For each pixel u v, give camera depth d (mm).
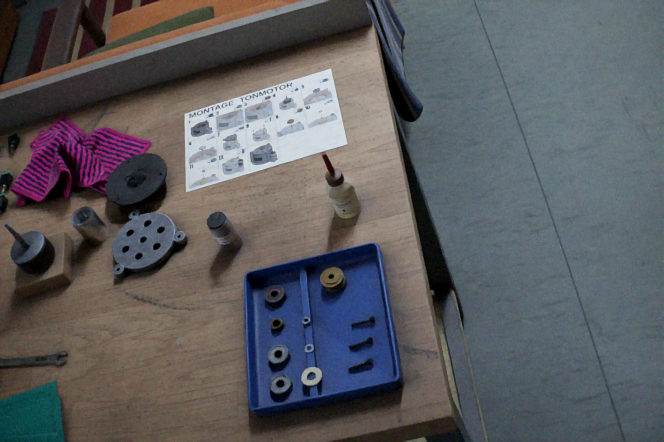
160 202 1006
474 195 1908
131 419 803
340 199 888
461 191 1925
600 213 1786
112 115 1148
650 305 1604
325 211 931
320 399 753
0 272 992
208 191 998
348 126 1015
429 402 744
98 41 2007
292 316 842
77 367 864
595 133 1943
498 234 1818
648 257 1680
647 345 1547
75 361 870
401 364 778
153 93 1158
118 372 847
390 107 1027
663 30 2121
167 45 1125
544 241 1775
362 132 1002
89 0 2937
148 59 1134
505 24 2286
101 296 925
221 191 993
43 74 1262
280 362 799
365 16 1128
